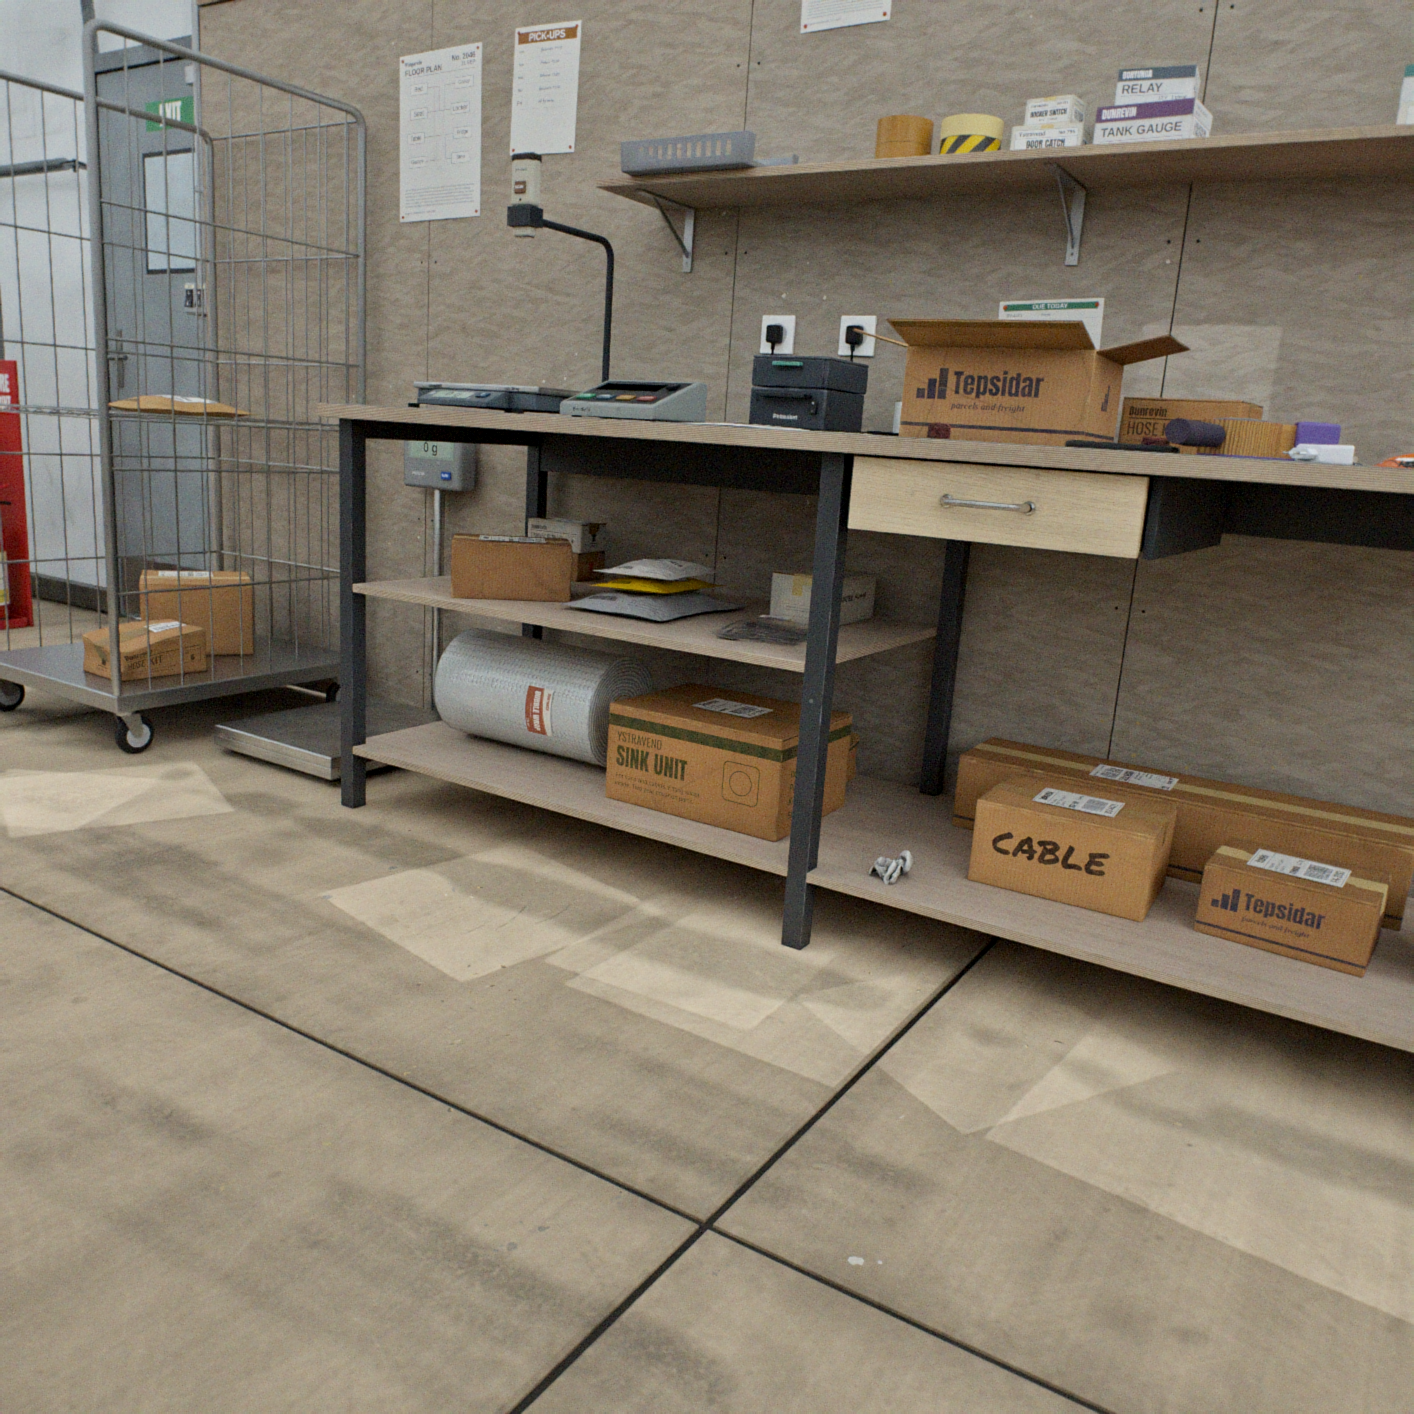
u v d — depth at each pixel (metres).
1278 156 1.923
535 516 3.014
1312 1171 1.504
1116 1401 1.110
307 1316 1.148
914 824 2.338
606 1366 1.112
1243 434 1.629
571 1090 1.578
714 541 2.820
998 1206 1.392
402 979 1.858
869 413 2.556
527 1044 1.688
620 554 2.975
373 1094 1.536
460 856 2.405
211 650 3.062
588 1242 1.283
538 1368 1.104
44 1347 1.086
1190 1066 1.752
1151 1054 1.781
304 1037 1.665
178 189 4.197
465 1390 1.073
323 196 3.338
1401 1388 1.148
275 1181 1.347
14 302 4.973
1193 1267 1.306
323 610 3.616
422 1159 1.407
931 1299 1.231
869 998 1.903
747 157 2.307
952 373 1.842
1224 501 2.107
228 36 3.445
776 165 2.500
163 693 2.952
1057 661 2.421
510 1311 1.174
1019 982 1.998
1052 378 1.767
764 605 2.633
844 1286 1.249
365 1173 1.373
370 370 3.346
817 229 2.553
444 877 2.288
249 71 2.852
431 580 2.672
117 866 2.229
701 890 2.312
